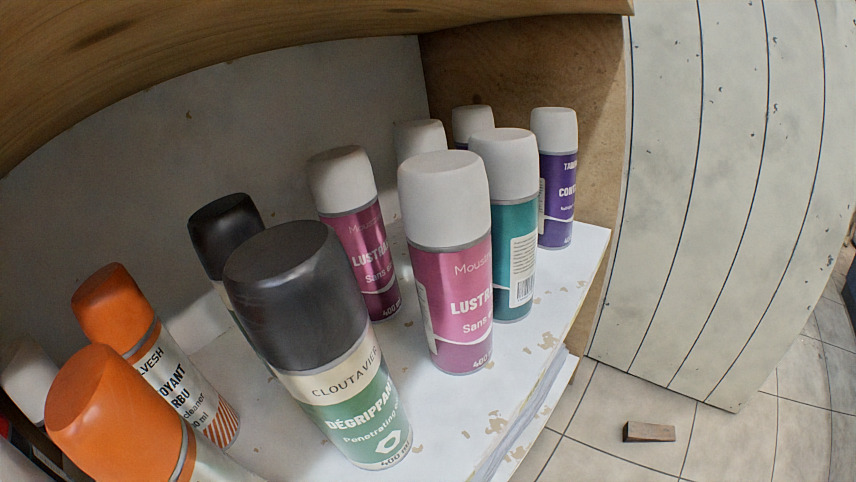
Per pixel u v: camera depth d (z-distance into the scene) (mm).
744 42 206
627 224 523
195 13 121
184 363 202
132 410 74
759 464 256
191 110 283
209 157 319
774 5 118
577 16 325
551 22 355
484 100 503
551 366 532
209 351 348
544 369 273
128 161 239
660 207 457
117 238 246
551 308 339
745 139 281
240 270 122
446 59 506
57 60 57
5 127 51
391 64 492
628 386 628
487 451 212
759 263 323
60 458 131
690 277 453
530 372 271
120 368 80
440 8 297
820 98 122
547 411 533
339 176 273
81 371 68
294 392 148
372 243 316
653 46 335
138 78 181
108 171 221
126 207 249
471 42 457
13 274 123
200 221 194
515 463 454
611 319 639
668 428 480
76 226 199
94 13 52
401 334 345
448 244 207
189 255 326
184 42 161
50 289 173
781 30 133
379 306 352
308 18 234
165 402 103
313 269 121
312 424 253
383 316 361
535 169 251
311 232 143
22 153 106
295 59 365
